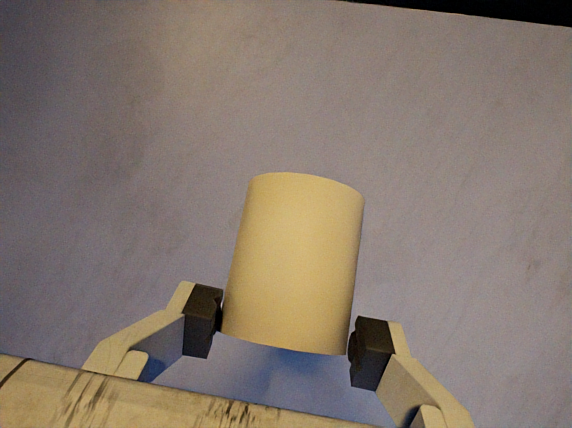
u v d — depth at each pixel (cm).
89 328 27.7
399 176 29.4
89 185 26.9
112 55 26.3
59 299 27.2
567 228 31.5
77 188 26.8
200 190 27.8
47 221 26.7
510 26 29.5
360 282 29.8
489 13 118.2
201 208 27.9
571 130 30.8
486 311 31.3
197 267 28.2
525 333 31.9
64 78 26.1
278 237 11.9
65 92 26.2
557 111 30.5
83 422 6.7
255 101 27.7
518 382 32.2
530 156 30.6
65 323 27.4
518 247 31.1
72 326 27.5
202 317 10.9
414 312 30.5
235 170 28.0
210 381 29.0
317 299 11.5
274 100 27.9
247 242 12.6
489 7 118.1
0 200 26.2
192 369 28.8
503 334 31.6
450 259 30.5
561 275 31.8
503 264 31.1
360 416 30.7
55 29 25.8
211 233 28.1
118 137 26.8
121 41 26.3
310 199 12.2
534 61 30.0
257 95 27.7
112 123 26.7
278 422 7.4
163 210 27.6
